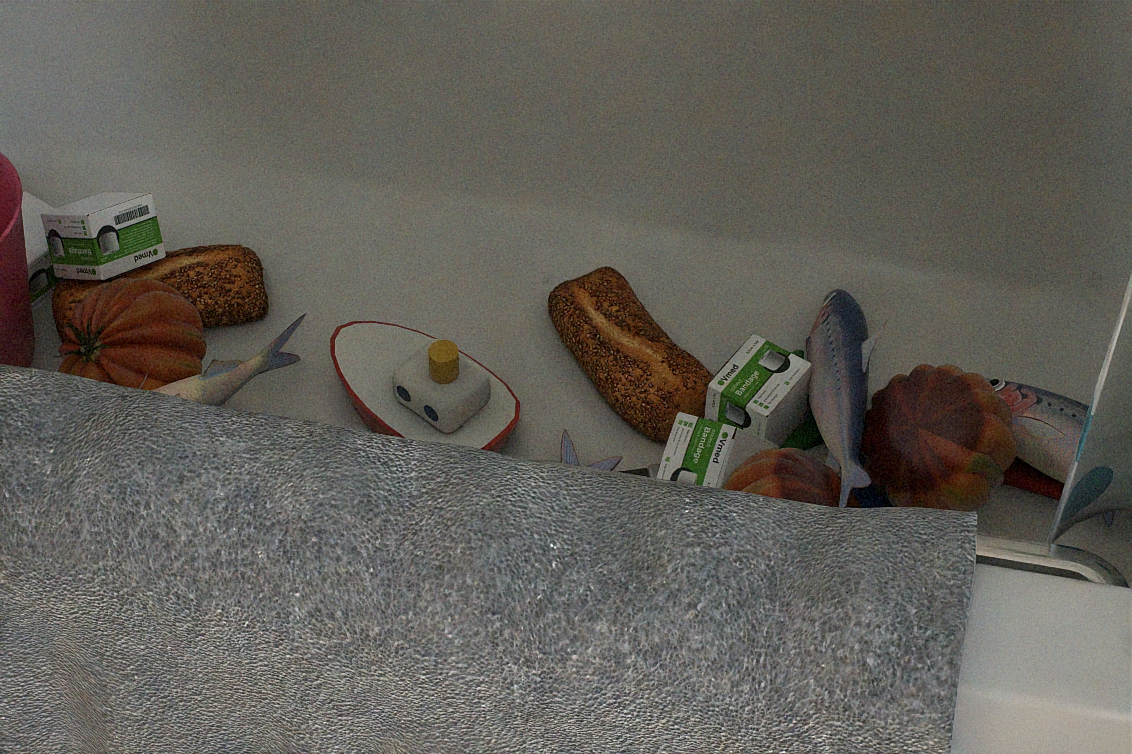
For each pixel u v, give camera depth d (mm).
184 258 1561
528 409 1524
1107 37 1461
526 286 1586
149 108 1627
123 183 1634
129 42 1601
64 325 1496
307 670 952
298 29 1573
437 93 1584
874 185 1562
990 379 1498
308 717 980
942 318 1567
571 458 1488
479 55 1560
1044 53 1478
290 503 933
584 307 1534
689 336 1561
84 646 984
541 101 1573
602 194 1601
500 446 1475
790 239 1590
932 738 901
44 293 1570
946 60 1495
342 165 1624
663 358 1506
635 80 1549
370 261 1599
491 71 1566
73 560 938
